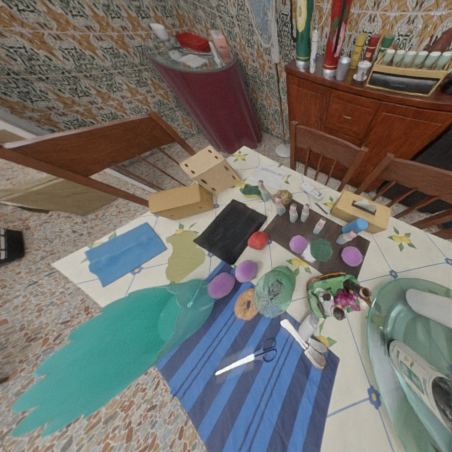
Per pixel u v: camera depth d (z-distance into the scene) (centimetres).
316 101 99.6
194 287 31.8
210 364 30.6
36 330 93.7
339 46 79.7
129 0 128.5
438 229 129.1
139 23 133.7
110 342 27.7
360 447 26.9
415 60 70.5
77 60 121.5
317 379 29.8
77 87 124.6
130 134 45.3
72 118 128.0
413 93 75.5
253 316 32.7
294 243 37.7
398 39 85.1
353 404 28.7
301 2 76.7
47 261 110.9
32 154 37.2
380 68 75.0
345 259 37.9
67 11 115.5
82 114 129.8
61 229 122.2
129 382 23.7
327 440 27.0
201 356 31.2
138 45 135.9
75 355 24.9
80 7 117.7
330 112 100.2
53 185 113.2
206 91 117.2
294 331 32.0
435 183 39.8
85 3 118.4
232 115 137.1
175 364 30.8
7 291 103.2
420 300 30.7
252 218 47.3
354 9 86.5
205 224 46.7
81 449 75.2
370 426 27.8
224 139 153.0
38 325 94.7
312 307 29.4
